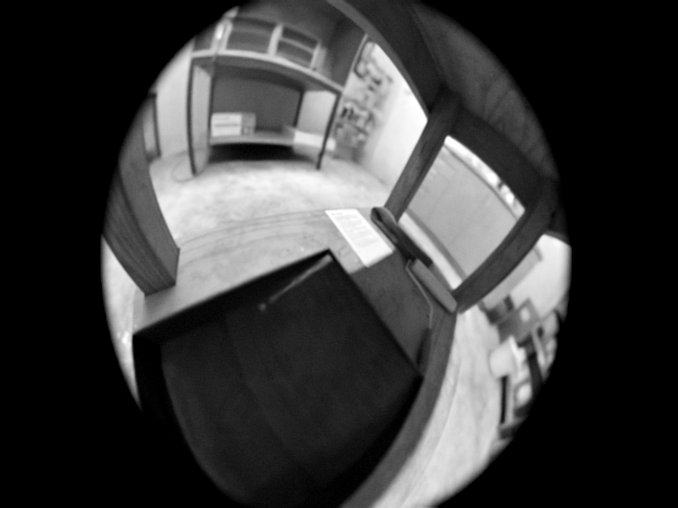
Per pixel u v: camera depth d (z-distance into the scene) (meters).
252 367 0.139
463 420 0.261
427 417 0.154
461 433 0.216
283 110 1.313
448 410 0.164
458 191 0.969
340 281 0.242
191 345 0.112
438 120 0.317
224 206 0.557
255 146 1.323
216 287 0.185
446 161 0.977
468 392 0.365
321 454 0.091
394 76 1.330
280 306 0.197
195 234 0.216
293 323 0.188
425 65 0.168
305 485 0.057
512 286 0.618
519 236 0.189
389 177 2.123
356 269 0.344
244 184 0.734
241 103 0.935
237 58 0.284
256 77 0.729
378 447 0.095
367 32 0.102
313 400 0.135
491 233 0.774
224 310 0.159
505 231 0.646
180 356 0.092
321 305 0.213
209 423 0.065
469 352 0.550
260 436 0.088
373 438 0.111
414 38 0.100
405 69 0.178
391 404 0.143
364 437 0.112
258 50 0.463
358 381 0.159
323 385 0.149
